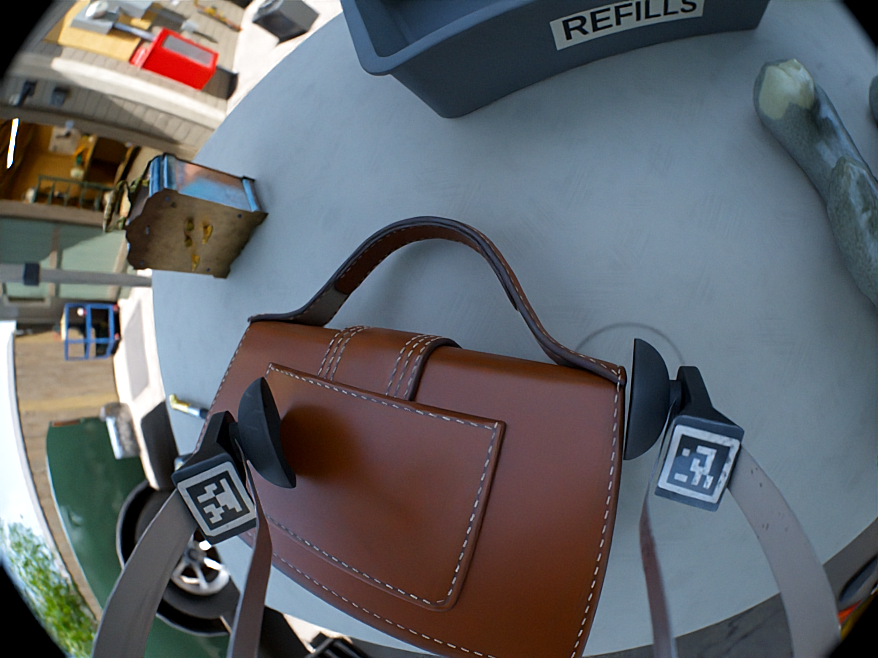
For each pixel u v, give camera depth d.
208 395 0.284
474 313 0.172
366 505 0.099
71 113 0.683
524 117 0.160
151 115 1.200
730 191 0.117
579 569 0.074
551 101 0.154
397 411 0.109
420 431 0.104
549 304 0.157
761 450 0.108
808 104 0.057
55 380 1.980
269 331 0.158
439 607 0.077
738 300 0.118
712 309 0.124
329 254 0.211
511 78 0.145
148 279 0.652
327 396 0.120
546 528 0.083
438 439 0.102
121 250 1.970
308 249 0.220
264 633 1.658
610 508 0.080
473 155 0.172
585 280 0.150
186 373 0.308
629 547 0.135
